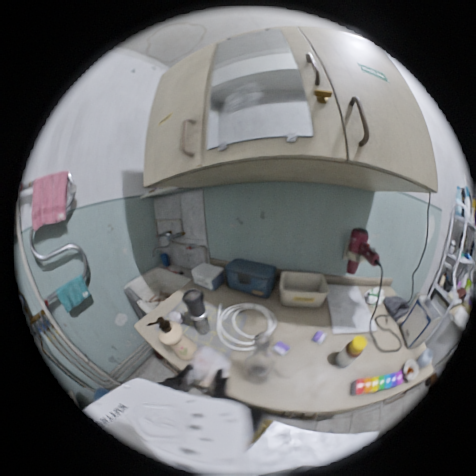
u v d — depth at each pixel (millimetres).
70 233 287
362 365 172
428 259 274
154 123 270
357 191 432
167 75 178
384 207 389
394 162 114
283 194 569
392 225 388
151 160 317
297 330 369
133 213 743
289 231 611
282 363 263
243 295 567
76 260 331
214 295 565
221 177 421
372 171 165
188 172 295
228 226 722
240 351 311
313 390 163
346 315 373
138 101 405
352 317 354
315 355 266
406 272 384
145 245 877
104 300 504
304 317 419
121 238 669
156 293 873
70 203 238
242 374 238
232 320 422
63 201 187
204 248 794
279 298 536
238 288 587
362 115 92
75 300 252
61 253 222
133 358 575
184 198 767
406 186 148
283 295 467
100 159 381
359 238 394
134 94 328
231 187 647
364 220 454
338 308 417
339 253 546
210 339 345
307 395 155
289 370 238
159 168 313
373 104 79
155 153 303
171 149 278
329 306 440
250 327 400
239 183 625
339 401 104
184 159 273
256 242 690
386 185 223
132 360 554
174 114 238
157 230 958
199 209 748
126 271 711
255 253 712
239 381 218
